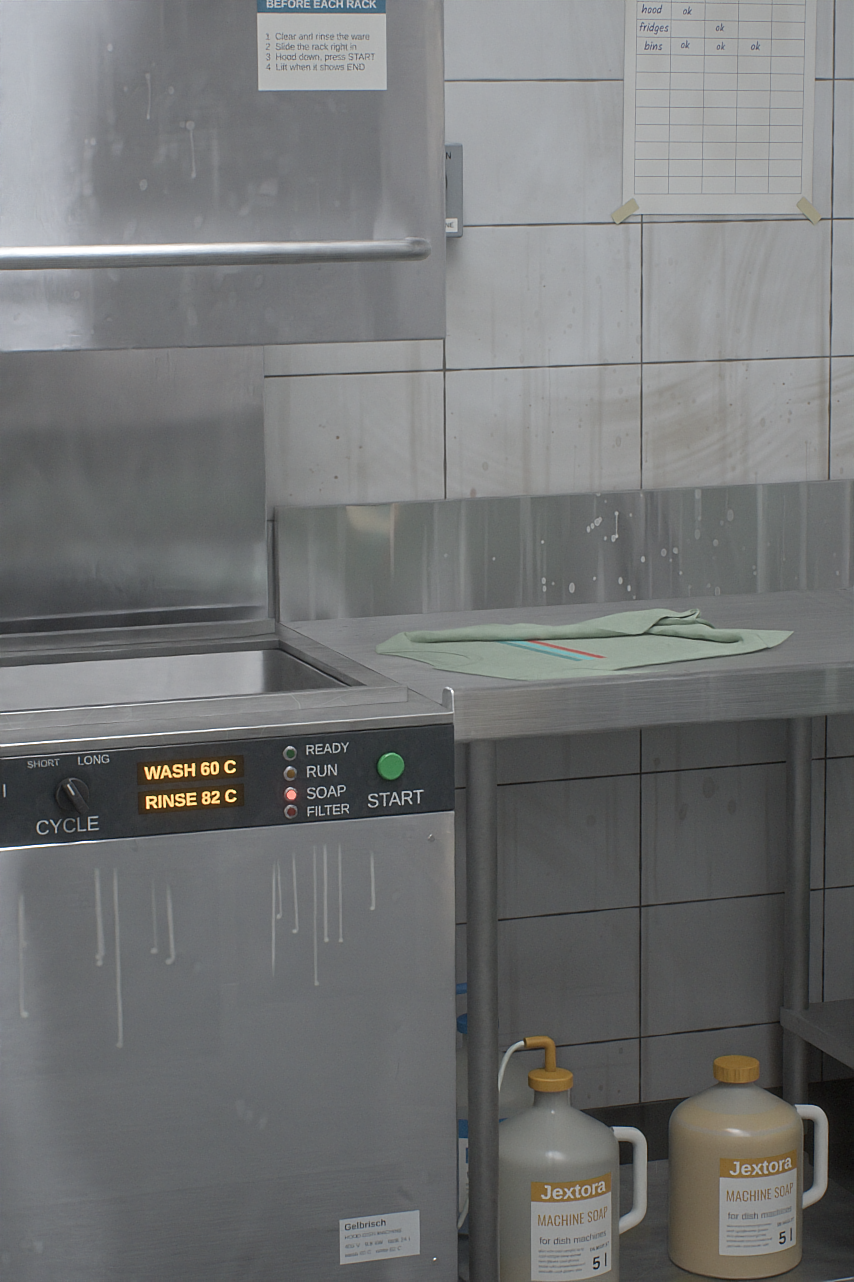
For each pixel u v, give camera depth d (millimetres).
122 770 3536
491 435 4423
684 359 4504
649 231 4456
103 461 4196
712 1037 4683
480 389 4408
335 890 3643
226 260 3416
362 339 3557
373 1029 3685
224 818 3585
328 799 3623
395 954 3680
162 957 3585
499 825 4517
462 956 4528
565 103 4386
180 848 3573
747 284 4519
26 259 3342
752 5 4455
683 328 4496
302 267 3521
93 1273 3615
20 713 3571
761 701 3817
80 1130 3584
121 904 3559
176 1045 3607
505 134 4364
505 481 4441
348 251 3458
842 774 4689
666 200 4456
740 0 4448
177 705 3631
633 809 4583
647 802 4589
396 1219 3731
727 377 4530
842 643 4118
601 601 4491
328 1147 3688
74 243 3432
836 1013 4614
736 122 4474
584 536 4467
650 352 4484
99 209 3435
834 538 4599
